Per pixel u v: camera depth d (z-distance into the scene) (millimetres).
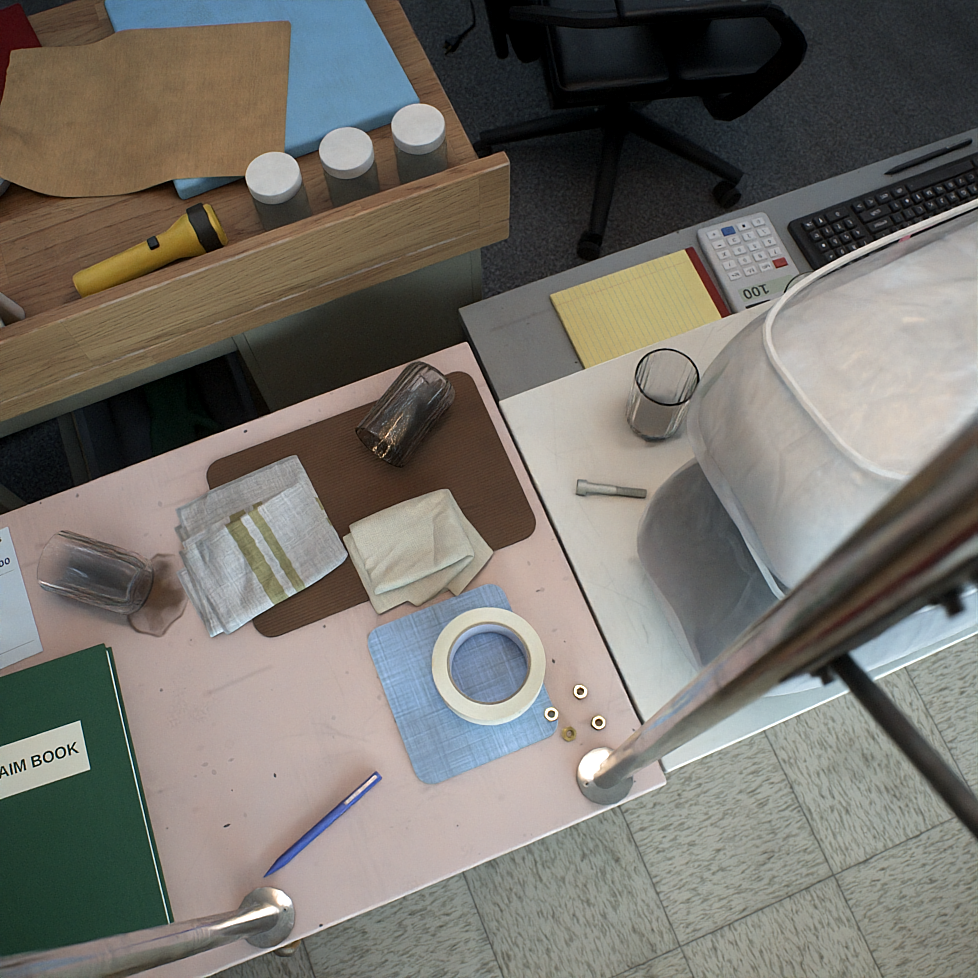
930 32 2386
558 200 2219
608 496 1056
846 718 1811
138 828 924
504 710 937
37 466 2012
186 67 1190
